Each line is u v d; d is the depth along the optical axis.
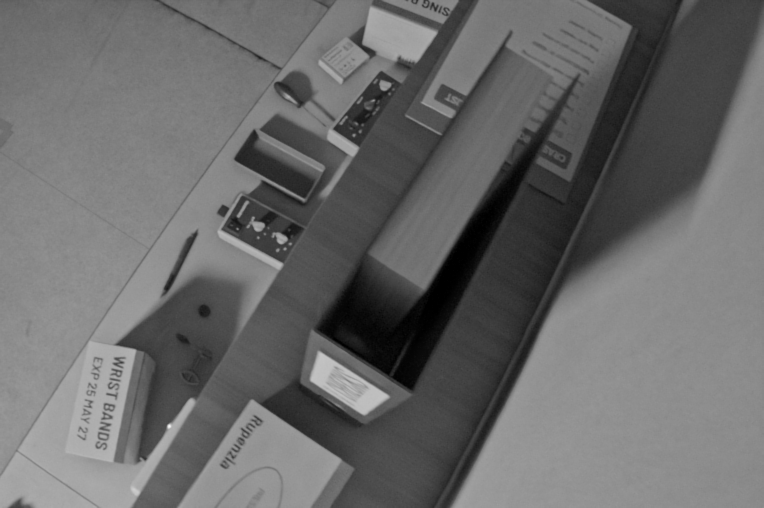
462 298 0.472
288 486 0.655
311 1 2.607
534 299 0.820
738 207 0.428
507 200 0.543
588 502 0.405
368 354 0.740
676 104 0.726
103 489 1.181
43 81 2.349
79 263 2.182
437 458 0.749
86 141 2.307
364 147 0.845
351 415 0.685
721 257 0.415
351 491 0.725
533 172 0.866
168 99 2.398
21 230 2.182
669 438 0.355
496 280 0.820
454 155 0.515
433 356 0.456
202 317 1.302
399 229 0.492
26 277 2.140
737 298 0.366
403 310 0.545
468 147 0.519
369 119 1.421
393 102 0.870
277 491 0.652
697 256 0.454
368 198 0.827
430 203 0.501
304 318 0.773
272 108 1.451
